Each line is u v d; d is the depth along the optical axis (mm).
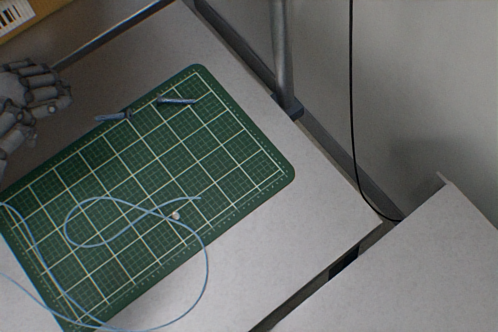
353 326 940
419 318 952
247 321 933
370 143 1654
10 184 988
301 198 1012
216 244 973
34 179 991
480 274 985
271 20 899
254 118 1063
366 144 1681
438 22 1068
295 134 1056
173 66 1094
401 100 1361
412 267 982
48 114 837
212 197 1000
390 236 1000
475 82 1091
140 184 1000
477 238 1008
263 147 1040
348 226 999
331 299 954
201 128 1046
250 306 939
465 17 998
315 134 1933
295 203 1008
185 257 958
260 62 1942
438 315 955
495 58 1003
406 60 1236
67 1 1129
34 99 819
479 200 1356
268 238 982
